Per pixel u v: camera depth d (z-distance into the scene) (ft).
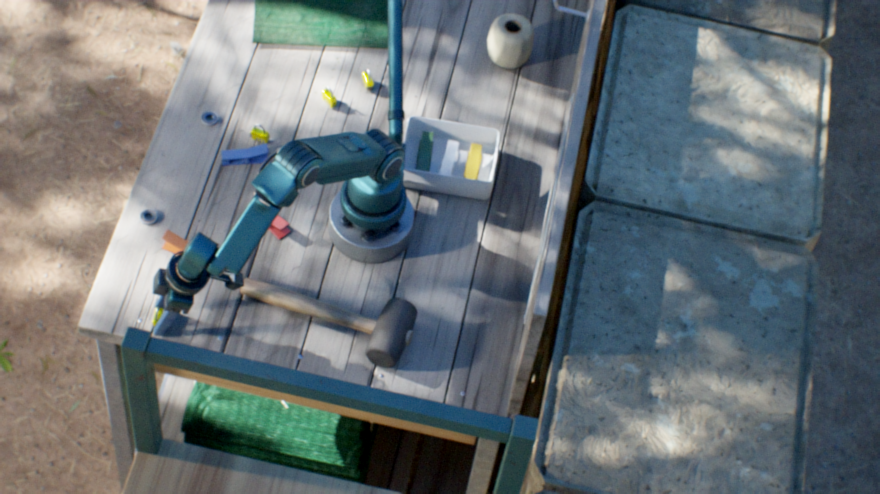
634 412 7.730
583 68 8.521
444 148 9.357
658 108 8.902
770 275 8.291
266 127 9.337
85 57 13.215
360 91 9.570
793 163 8.764
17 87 12.962
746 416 7.775
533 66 9.822
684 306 8.125
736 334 8.052
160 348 5.993
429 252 8.928
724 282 8.238
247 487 6.608
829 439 11.752
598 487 7.511
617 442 7.624
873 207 13.093
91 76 13.100
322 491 6.632
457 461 10.519
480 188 9.079
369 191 8.490
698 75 9.077
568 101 9.682
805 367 8.022
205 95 9.437
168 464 6.634
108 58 13.232
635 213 8.477
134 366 6.068
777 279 8.279
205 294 8.620
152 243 8.782
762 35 9.337
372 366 8.458
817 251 12.768
